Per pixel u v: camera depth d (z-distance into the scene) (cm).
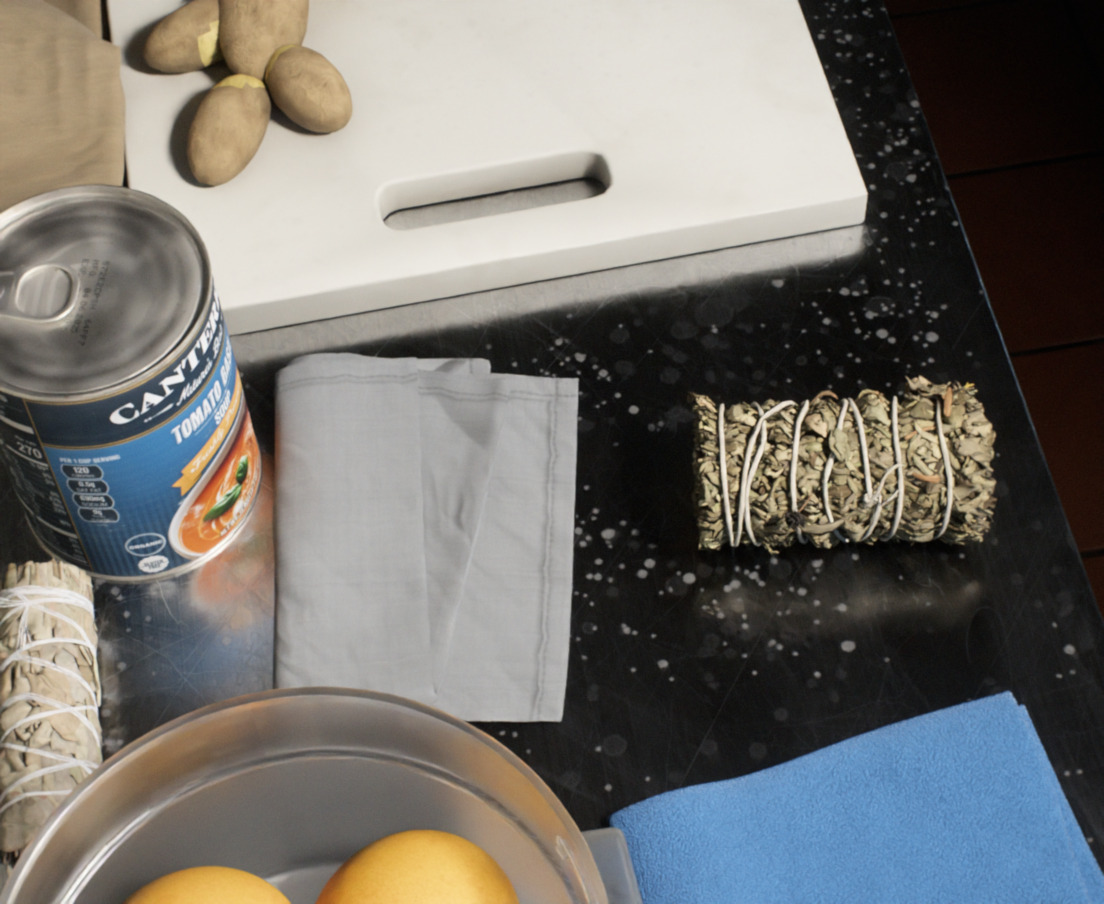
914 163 88.8
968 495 75.6
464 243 85.1
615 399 82.9
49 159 88.0
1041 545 78.8
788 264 86.2
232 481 78.4
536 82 89.6
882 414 76.3
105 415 71.1
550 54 90.4
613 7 91.8
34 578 75.8
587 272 86.3
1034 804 72.4
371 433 81.2
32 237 74.1
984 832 71.9
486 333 84.9
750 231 86.2
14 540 80.4
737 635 77.2
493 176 87.8
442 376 83.0
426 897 65.0
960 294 85.1
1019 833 71.8
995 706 74.7
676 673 76.4
